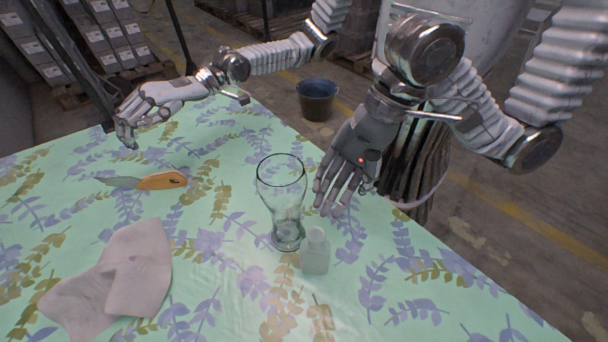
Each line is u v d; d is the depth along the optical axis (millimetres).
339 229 509
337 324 393
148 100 457
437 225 1323
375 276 444
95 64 2423
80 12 2201
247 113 797
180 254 474
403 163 634
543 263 1179
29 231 510
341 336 382
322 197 443
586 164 1627
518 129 372
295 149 677
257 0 3229
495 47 411
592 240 1259
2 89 1816
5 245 489
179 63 2717
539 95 362
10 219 530
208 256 471
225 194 573
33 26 1989
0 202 561
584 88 345
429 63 263
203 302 416
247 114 793
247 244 487
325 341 378
